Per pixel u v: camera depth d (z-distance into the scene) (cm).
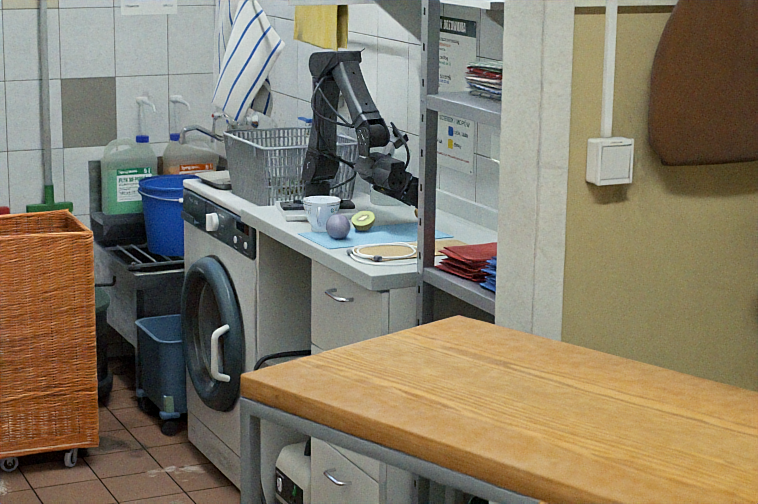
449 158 408.6
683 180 276.4
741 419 214.3
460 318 264.3
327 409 219.1
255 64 433.4
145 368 506.4
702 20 261.2
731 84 265.0
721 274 284.7
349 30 459.9
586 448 202.2
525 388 226.8
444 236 376.4
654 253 277.0
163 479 456.1
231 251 432.8
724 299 286.2
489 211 386.1
